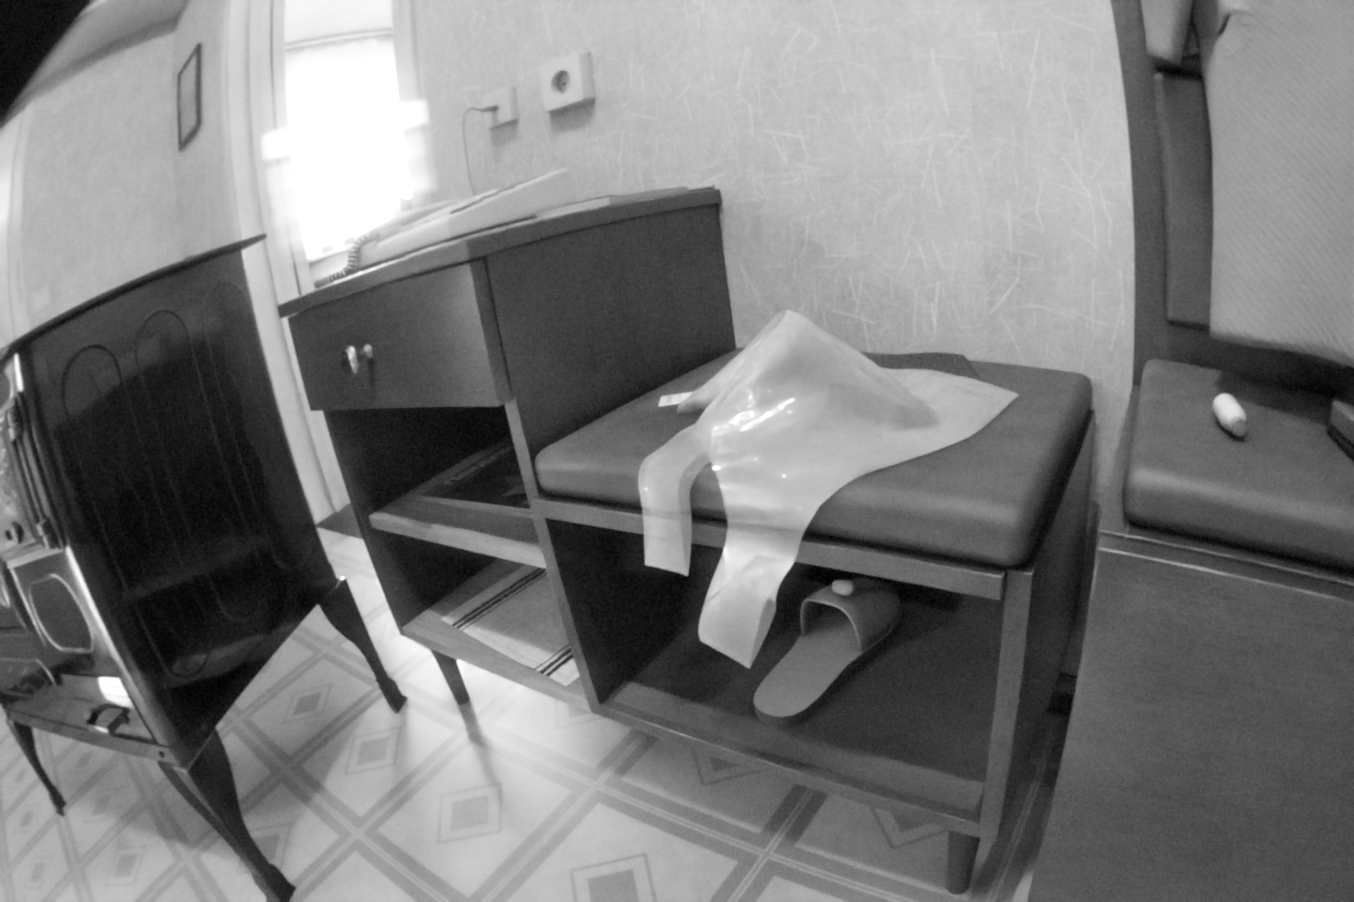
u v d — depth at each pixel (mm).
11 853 721
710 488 544
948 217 677
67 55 571
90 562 487
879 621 817
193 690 646
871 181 693
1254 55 316
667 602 874
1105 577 409
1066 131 560
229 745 1023
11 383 360
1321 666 352
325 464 1821
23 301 1058
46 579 493
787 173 731
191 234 1534
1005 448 520
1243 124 364
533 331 608
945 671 780
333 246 3649
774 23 623
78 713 623
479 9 748
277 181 1395
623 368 725
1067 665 892
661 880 773
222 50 1020
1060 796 513
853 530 501
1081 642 864
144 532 571
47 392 397
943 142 630
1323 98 285
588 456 603
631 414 682
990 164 621
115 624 526
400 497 936
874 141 664
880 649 826
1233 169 394
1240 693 393
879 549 503
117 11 628
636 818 856
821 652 814
